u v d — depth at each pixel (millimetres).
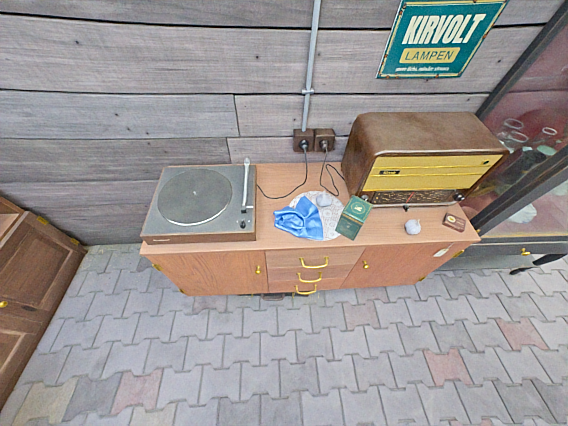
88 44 684
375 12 662
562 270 1622
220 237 805
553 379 1259
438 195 899
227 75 769
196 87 794
